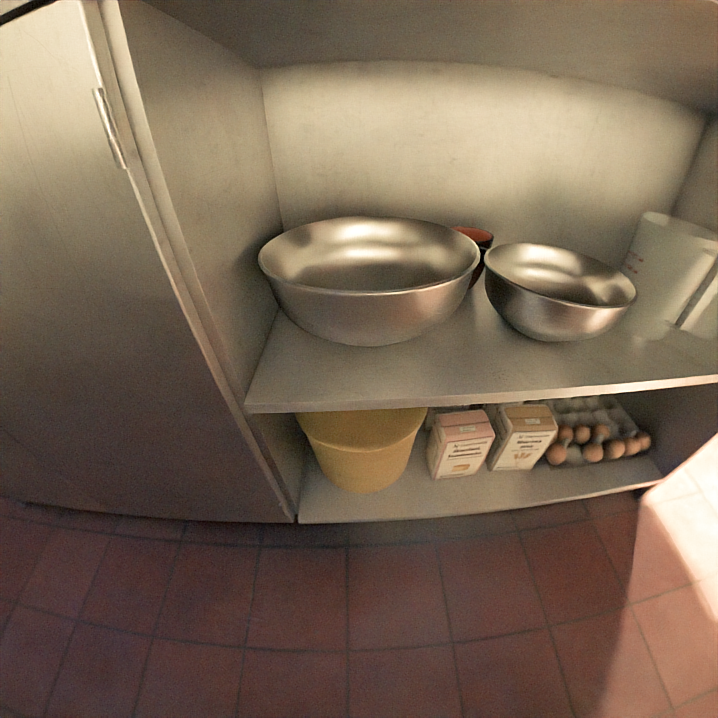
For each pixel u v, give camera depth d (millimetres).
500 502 564
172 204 200
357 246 502
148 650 436
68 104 133
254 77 358
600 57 258
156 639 453
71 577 518
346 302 277
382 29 247
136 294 225
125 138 157
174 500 493
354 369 371
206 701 384
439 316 319
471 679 414
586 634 442
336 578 562
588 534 592
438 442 539
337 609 516
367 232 491
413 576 561
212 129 253
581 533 596
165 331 251
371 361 382
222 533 629
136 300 228
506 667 422
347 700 399
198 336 260
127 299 227
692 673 347
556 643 440
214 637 468
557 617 475
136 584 528
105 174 164
